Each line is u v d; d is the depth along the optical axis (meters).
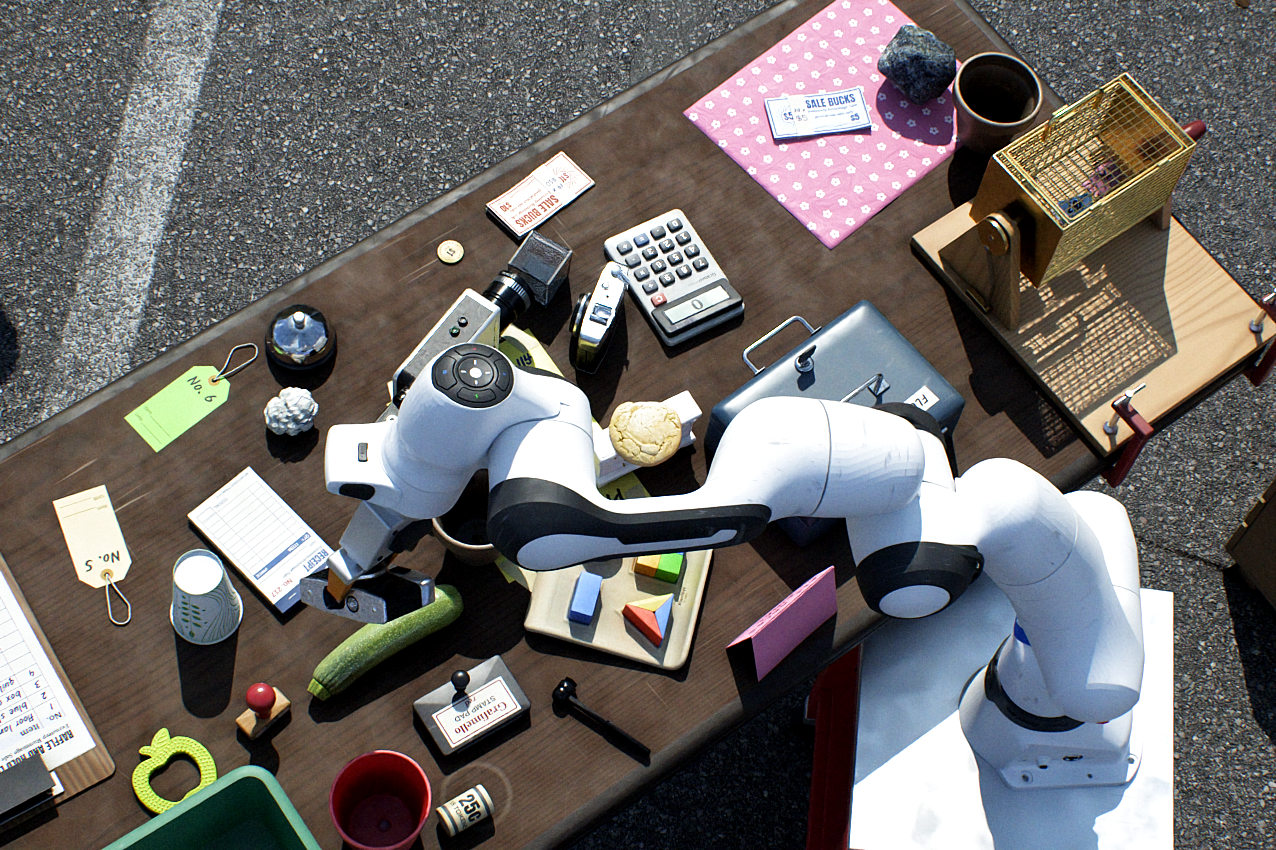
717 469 2.048
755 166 2.875
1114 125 2.803
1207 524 3.534
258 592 2.547
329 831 2.427
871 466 2.079
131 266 3.583
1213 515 3.543
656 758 2.497
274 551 2.560
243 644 2.517
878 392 2.631
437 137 3.748
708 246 2.814
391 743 2.478
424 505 2.050
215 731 2.467
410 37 3.838
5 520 2.561
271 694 2.421
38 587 2.527
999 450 2.715
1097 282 2.819
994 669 2.600
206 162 3.686
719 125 2.900
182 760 2.449
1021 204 2.659
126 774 2.436
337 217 3.658
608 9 3.902
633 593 2.573
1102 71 3.932
